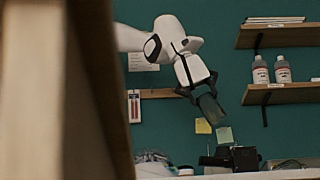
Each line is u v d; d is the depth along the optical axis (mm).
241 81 2455
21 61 288
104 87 447
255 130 2366
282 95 2324
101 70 416
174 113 2363
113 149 619
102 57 395
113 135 570
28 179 264
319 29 2401
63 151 280
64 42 300
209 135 2337
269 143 2348
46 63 289
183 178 1645
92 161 423
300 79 2486
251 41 2454
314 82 2263
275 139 2358
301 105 2434
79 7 328
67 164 292
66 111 296
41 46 293
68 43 316
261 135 2359
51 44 294
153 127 2329
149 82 2411
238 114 2389
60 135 275
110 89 452
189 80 1728
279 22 2373
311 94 2343
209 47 2509
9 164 266
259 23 2366
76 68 348
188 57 1771
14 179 263
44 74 286
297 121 2401
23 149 269
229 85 2441
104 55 392
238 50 2517
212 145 2321
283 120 2397
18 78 284
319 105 2442
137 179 1632
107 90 454
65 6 311
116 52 397
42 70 287
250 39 2434
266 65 2499
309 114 2420
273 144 2347
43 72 287
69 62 316
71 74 323
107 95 464
